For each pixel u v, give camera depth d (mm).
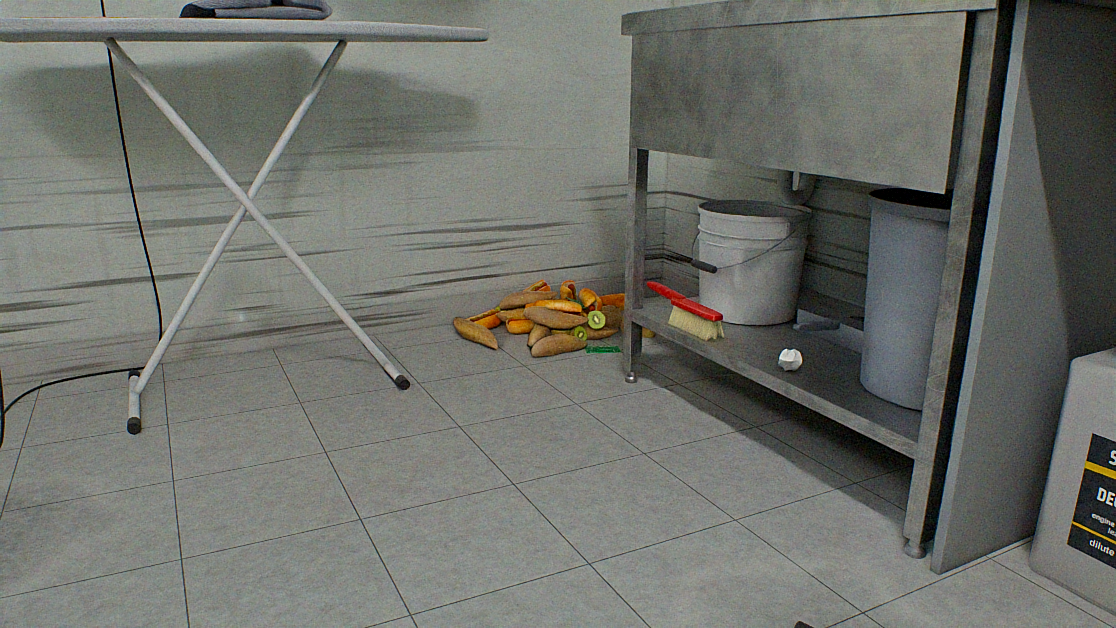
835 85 1307
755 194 2398
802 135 1389
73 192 1993
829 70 1314
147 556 1297
